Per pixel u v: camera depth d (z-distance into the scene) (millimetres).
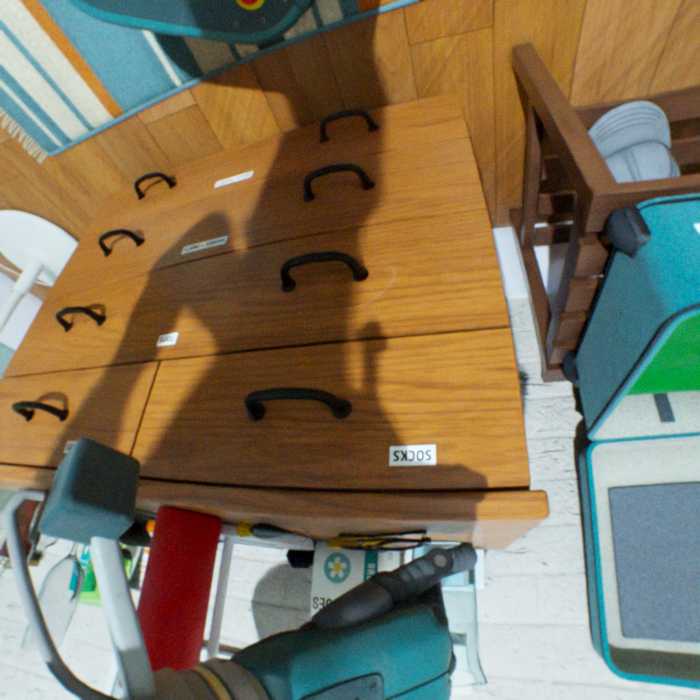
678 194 351
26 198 982
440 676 152
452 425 337
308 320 446
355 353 404
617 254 400
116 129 803
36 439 488
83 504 92
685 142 583
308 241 519
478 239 438
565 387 758
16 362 611
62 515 90
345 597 170
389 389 372
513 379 342
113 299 601
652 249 330
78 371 533
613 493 573
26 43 642
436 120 602
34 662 752
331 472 346
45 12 600
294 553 634
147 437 427
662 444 578
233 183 676
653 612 498
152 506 420
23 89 715
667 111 545
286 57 669
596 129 573
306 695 123
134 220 739
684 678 438
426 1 573
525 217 794
